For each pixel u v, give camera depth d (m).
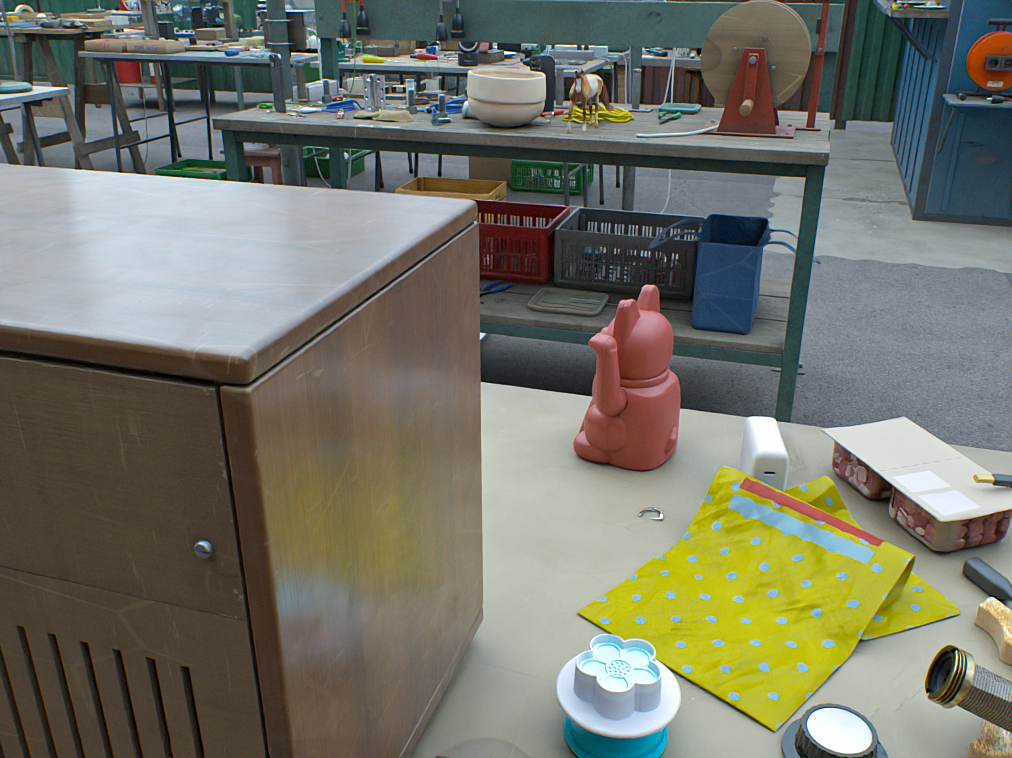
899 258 4.026
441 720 0.551
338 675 0.405
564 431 0.889
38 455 0.351
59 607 0.382
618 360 0.791
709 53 2.235
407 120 2.445
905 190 5.144
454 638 0.559
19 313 0.340
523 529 0.736
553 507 0.765
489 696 0.569
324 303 0.354
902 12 4.275
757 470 0.723
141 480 0.340
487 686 0.577
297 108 2.666
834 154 6.174
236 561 0.341
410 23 2.849
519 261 2.788
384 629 0.450
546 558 0.700
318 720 0.392
